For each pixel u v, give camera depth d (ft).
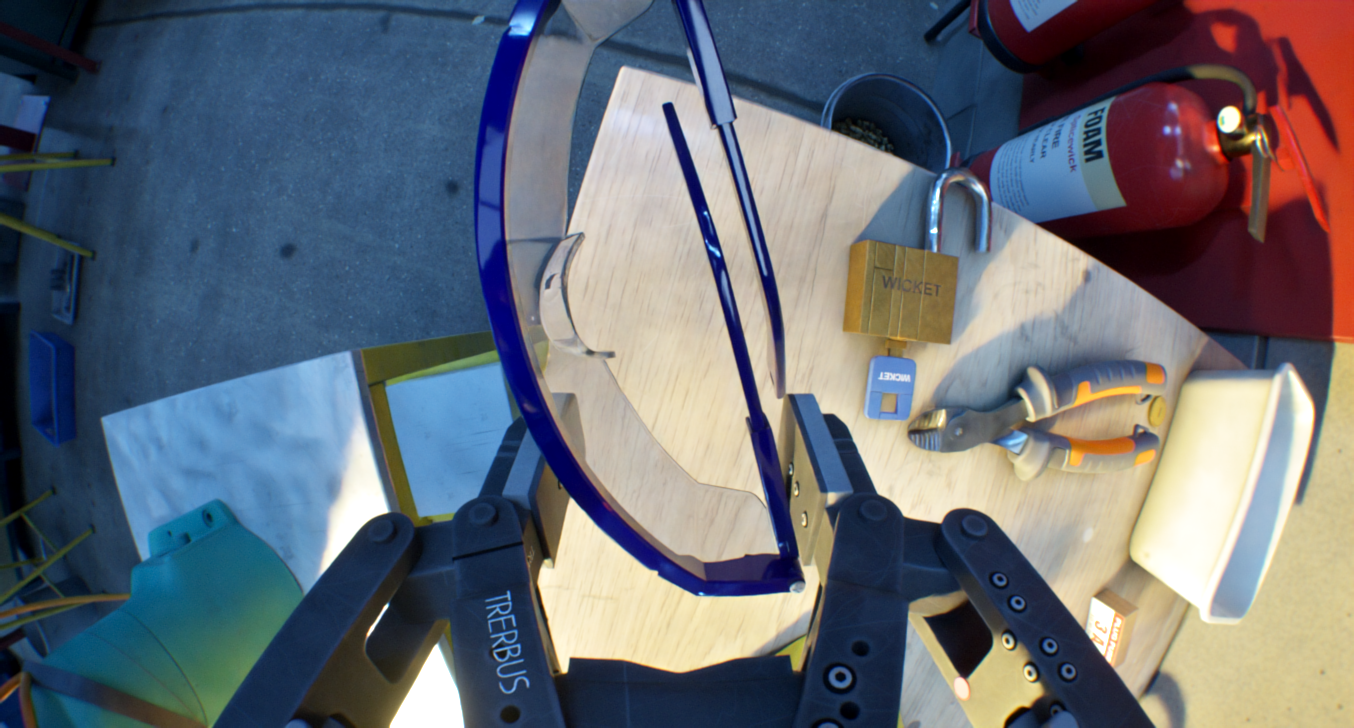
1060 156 1.398
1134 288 0.819
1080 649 0.176
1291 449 0.637
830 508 0.300
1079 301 0.807
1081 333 0.812
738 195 0.327
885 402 0.786
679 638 0.793
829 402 0.778
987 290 0.787
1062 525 0.846
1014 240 0.784
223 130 3.237
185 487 0.984
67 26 2.282
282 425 1.003
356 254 3.485
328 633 0.187
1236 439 0.643
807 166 0.745
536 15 0.248
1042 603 0.205
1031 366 0.769
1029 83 2.331
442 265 3.557
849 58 3.667
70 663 0.343
